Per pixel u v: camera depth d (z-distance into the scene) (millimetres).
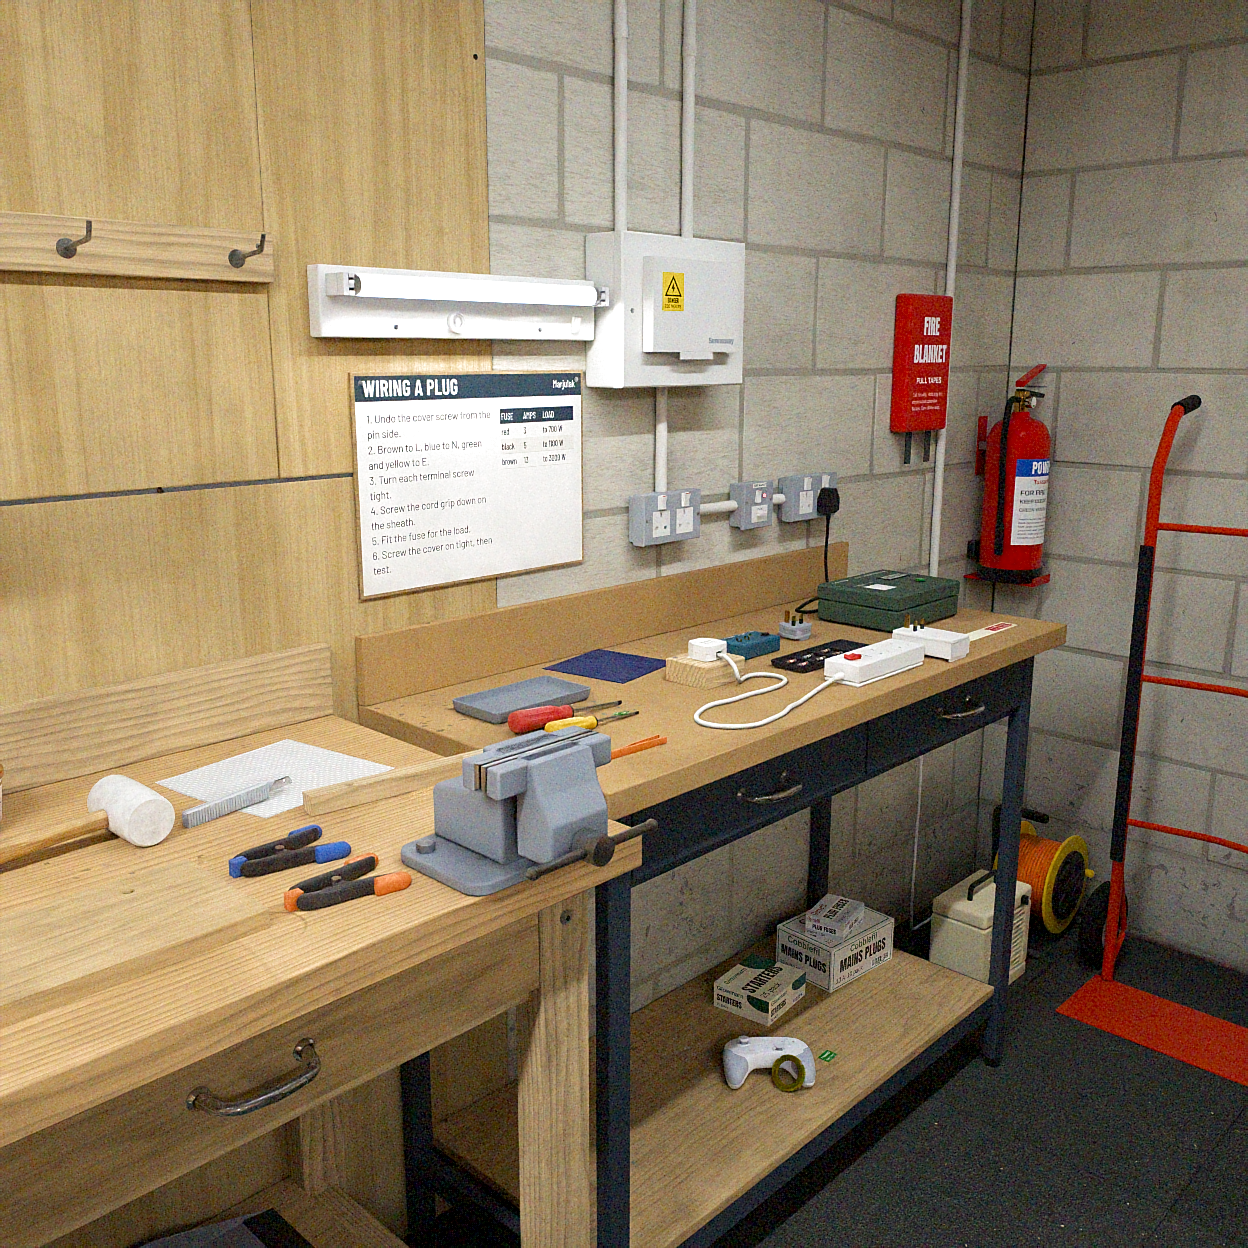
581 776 1103
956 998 2279
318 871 1139
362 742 1515
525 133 1740
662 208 1968
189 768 1419
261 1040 985
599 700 1701
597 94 1828
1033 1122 2194
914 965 2402
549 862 1039
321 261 1532
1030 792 3059
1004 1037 2466
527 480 1836
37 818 1266
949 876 3112
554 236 1809
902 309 2499
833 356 2381
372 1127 1817
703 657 1776
